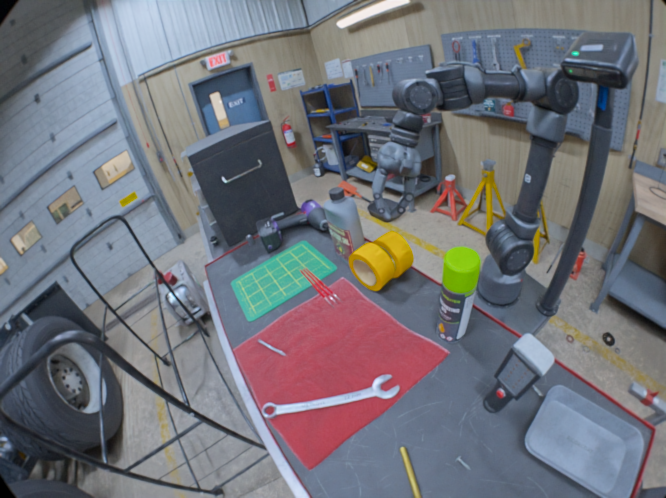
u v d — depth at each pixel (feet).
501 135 6.276
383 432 1.223
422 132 7.943
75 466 2.668
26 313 3.397
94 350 4.476
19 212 5.181
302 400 1.491
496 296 2.243
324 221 2.900
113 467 1.399
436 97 1.294
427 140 8.234
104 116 6.647
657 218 2.029
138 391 4.858
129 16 5.177
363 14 6.783
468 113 6.722
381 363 1.610
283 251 2.904
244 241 3.522
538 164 1.515
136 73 6.808
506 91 1.229
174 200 10.509
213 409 4.443
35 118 4.432
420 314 1.859
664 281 2.892
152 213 9.893
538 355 0.759
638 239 3.555
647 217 2.282
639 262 3.665
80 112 5.816
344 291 2.225
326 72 11.371
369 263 1.953
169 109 8.532
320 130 13.408
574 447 0.706
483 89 1.217
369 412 1.344
